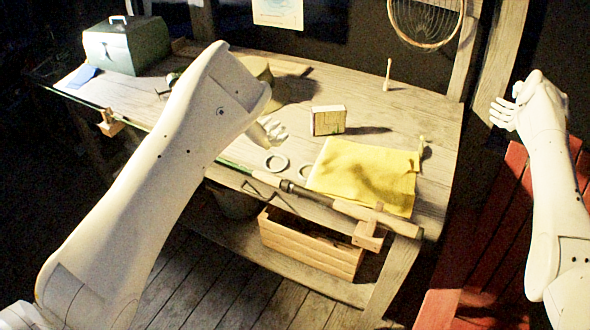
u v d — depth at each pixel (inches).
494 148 40.19
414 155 30.21
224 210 56.82
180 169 12.58
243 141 32.89
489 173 42.24
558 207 12.10
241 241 54.50
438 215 25.49
